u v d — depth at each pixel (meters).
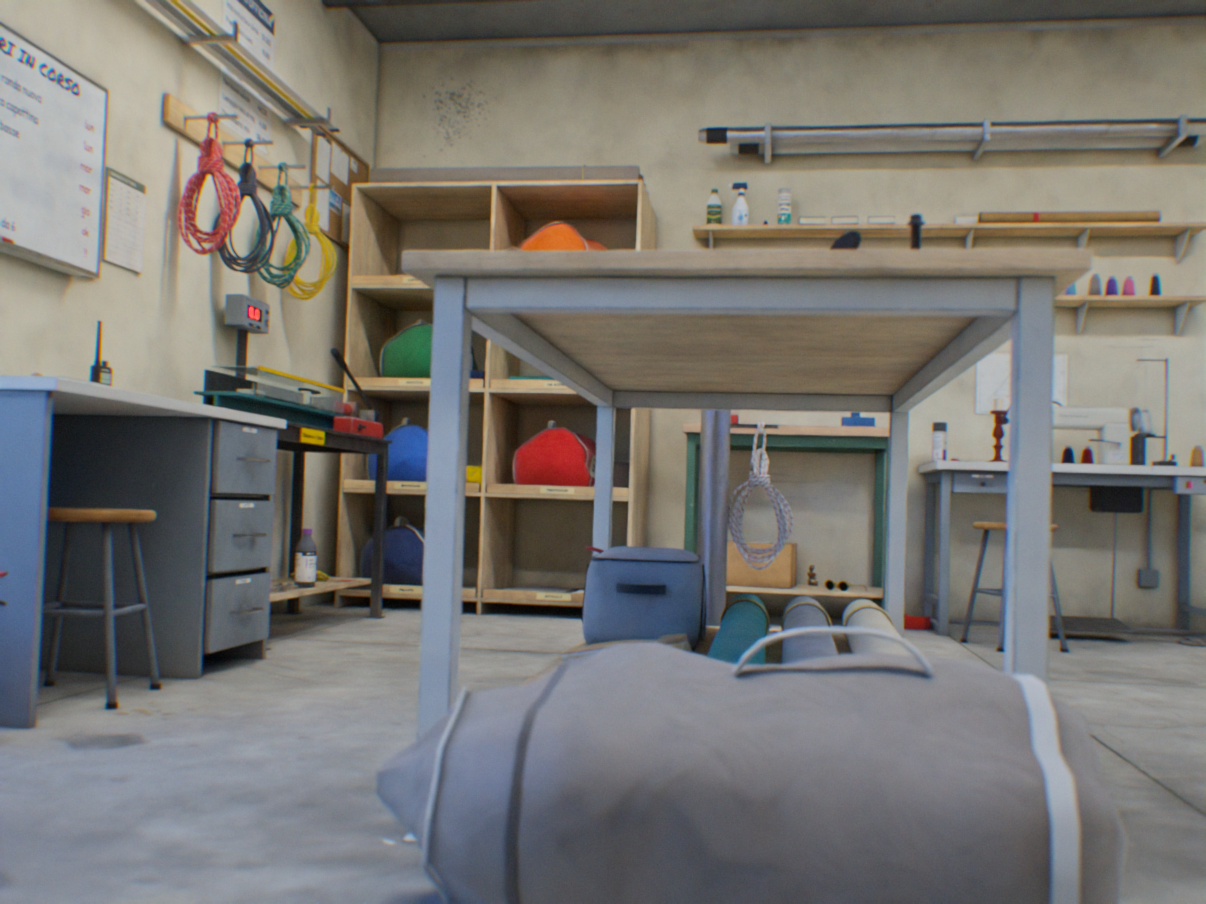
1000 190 5.392
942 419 5.385
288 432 3.844
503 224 5.287
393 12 5.549
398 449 5.218
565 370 2.591
